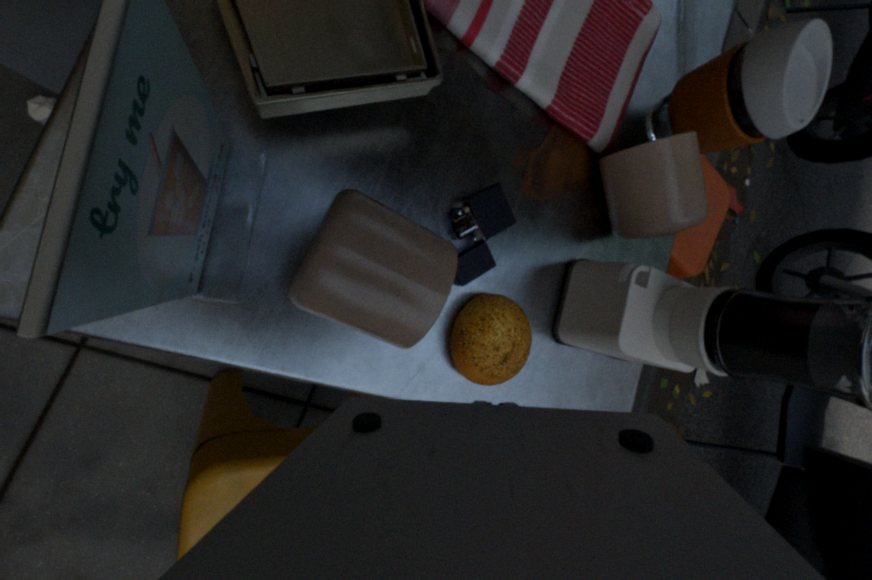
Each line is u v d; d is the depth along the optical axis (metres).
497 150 0.311
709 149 0.345
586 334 0.301
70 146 0.084
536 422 0.077
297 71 0.207
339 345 0.260
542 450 0.066
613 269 0.296
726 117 0.306
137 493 0.654
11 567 0.589
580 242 0.352
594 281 0.309
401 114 0.276
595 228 0.360
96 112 0.087
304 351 0.251
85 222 0.090
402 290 0.196
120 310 0.121
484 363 0.272
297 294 0.191
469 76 0.299
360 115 0.263
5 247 0.189
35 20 0.577
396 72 0.218
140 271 0.130
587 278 0.317
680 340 0.267
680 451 0.066
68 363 0.613
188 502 0.410
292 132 0.245
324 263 0.181
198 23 0.222
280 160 0.242
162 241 0.145
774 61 0.271
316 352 0.254
